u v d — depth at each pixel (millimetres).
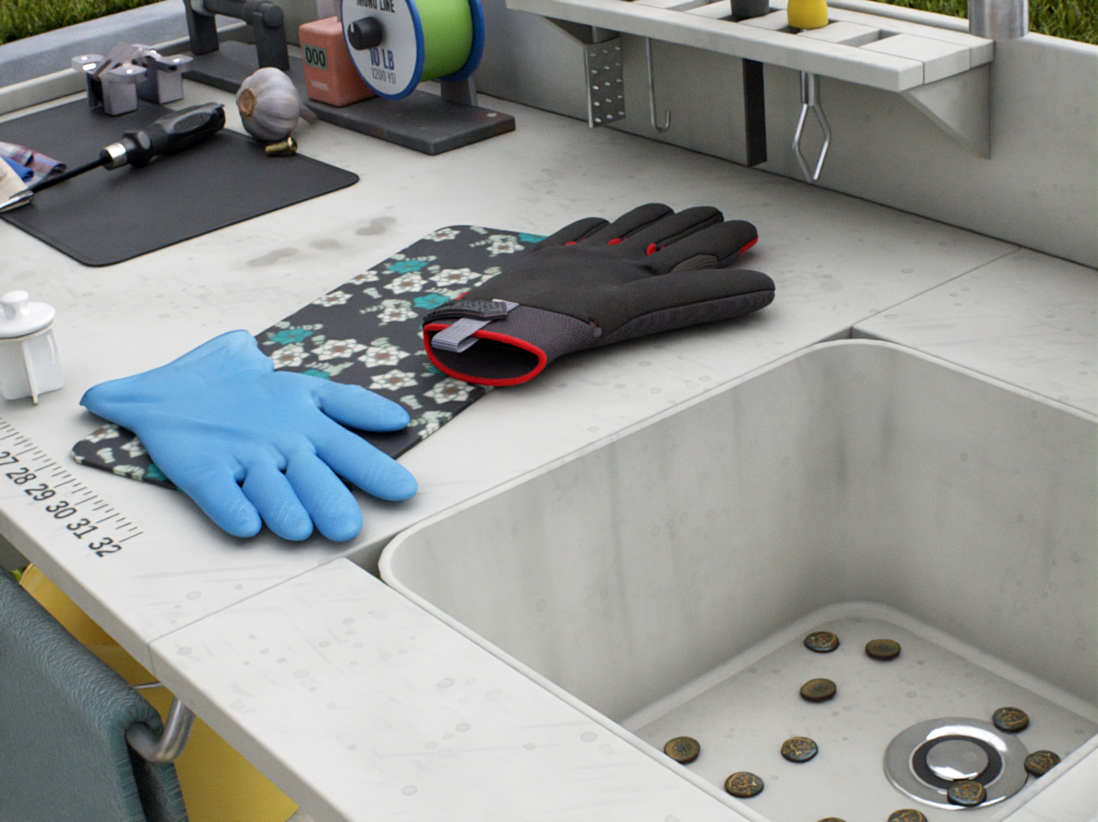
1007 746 860
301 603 737
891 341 931
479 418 884
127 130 1317
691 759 873
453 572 809
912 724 887
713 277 951
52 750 874
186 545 790
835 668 938
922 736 875
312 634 715
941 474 921
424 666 688
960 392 894
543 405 891
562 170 1230
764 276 959
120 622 737
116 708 775
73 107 1511
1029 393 860
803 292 997
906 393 925
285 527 775
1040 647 897
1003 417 875
